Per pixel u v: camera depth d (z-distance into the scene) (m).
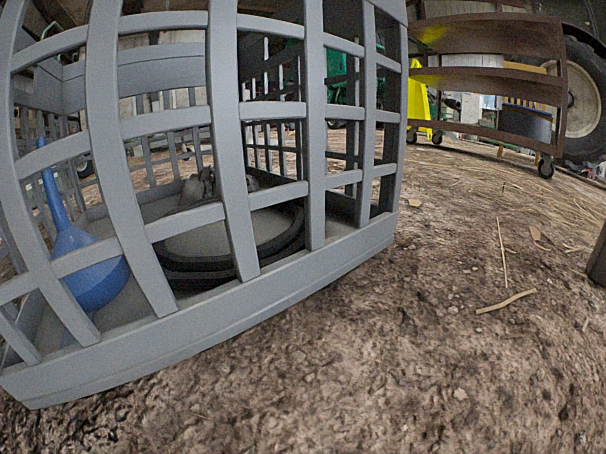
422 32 0.934
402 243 0.202
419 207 0.286
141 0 0.458
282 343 0.110
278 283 0.120
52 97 0.114
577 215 0.265
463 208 0.284
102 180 0.050
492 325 0.103
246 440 0.061
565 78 0.358
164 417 0.062
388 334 0.112
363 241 0.163
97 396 0.057
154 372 0.083
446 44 1.016
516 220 0.244
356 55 0.100
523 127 0.701
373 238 0.171
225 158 0.078
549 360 0.065
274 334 0.116
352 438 0.062
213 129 0.071
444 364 0.088
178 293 0.126
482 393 0.067
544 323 0.089
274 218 0.231
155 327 0.078
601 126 0.674
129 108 1.777
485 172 0.582
